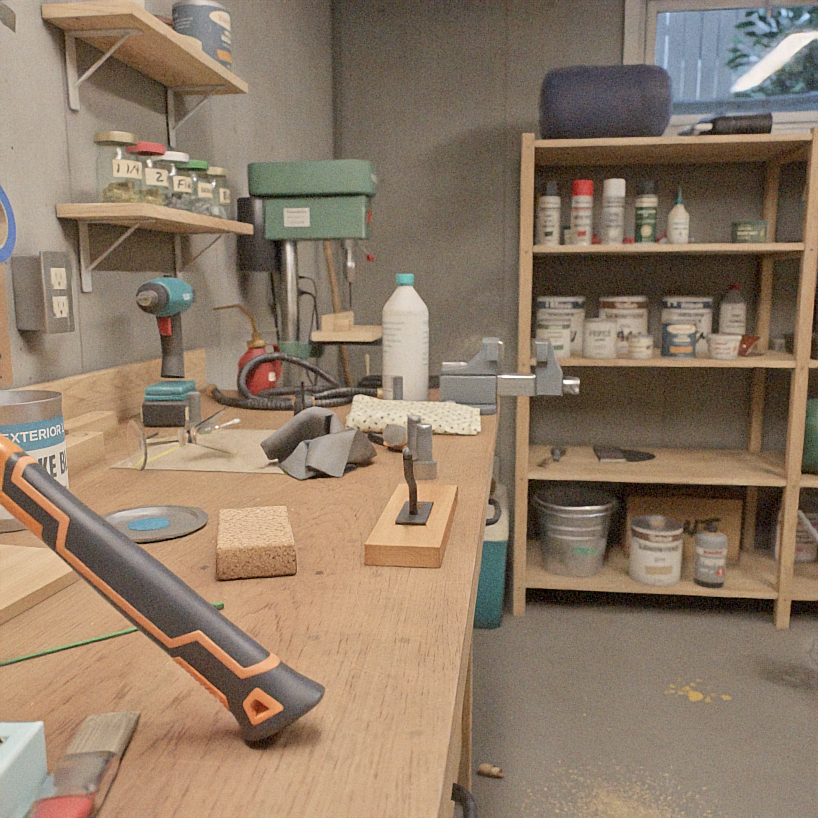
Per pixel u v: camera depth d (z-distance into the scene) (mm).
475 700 2173
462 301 3030
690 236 2884
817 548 3005
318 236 1855
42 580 604
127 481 949
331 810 360
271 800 367
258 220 1866
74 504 410
